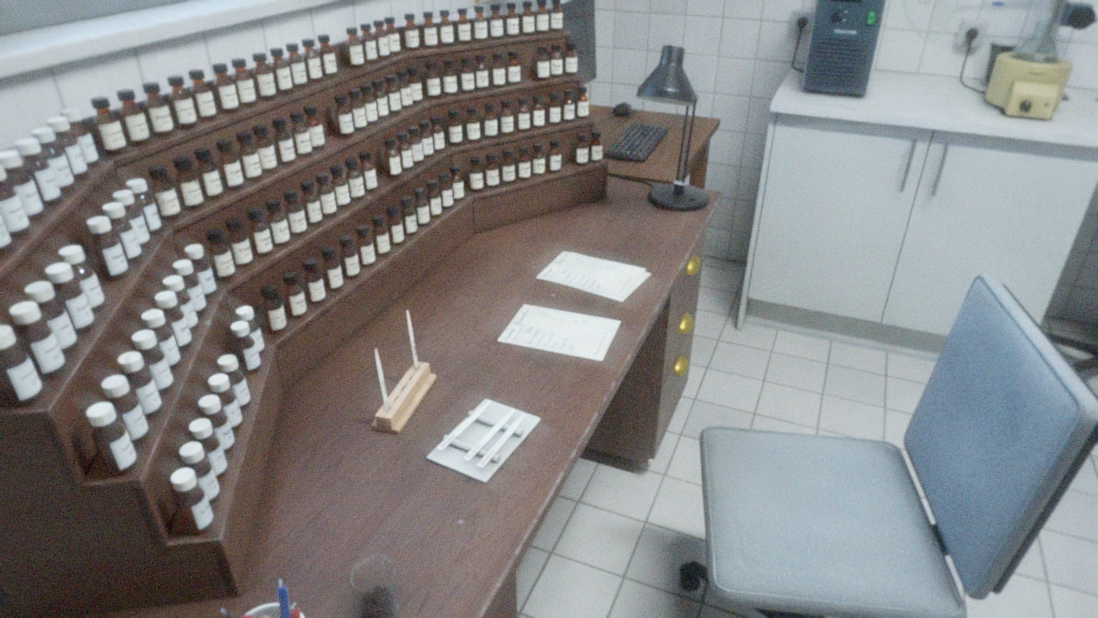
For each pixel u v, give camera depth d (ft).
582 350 4.570
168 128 3.863
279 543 3.250
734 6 9.373
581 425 3.948
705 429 5.415
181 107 3.927
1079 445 3.398
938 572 4.256
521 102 6.076
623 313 4.958
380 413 3.875
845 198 8.046
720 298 10.079
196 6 4.390
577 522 6.588
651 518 6.625
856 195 7.983
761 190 8.378
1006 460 3.823
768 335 9.263
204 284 3.712
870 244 8.175
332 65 4.972
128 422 2.723
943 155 7.323
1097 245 9.005
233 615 2.929
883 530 4.496
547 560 6.228
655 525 6.560
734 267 10.876
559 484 3.597
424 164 5.510
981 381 4.182
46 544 2.713
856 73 7.734
